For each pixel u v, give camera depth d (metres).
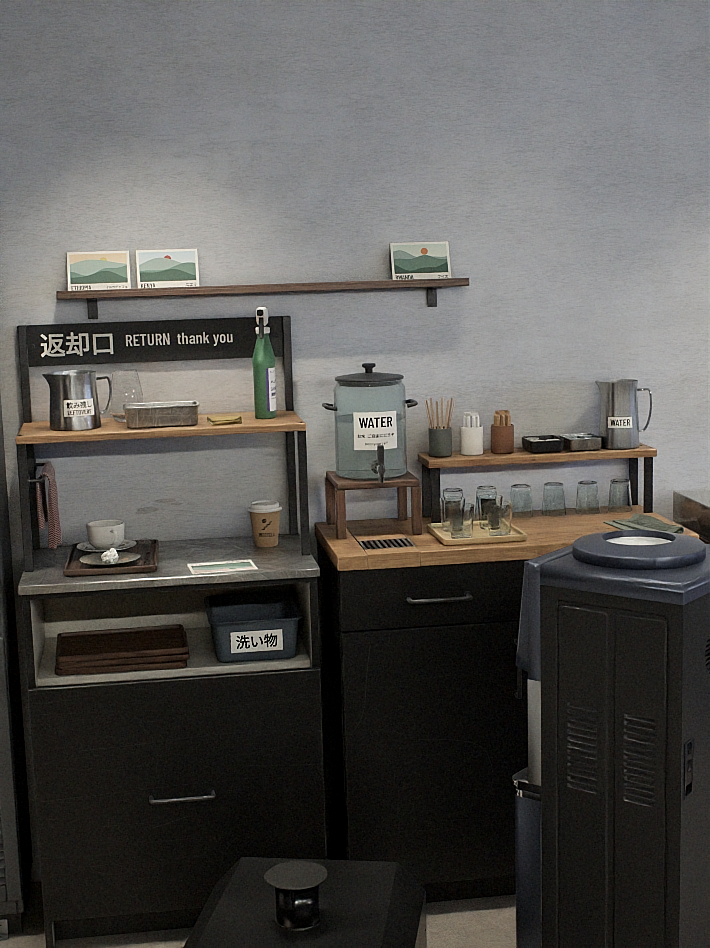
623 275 3.673
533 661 2.833
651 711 2.685
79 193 3.438
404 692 3.345
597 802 2.788
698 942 2.826
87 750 3.242
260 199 3.505
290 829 3.345
